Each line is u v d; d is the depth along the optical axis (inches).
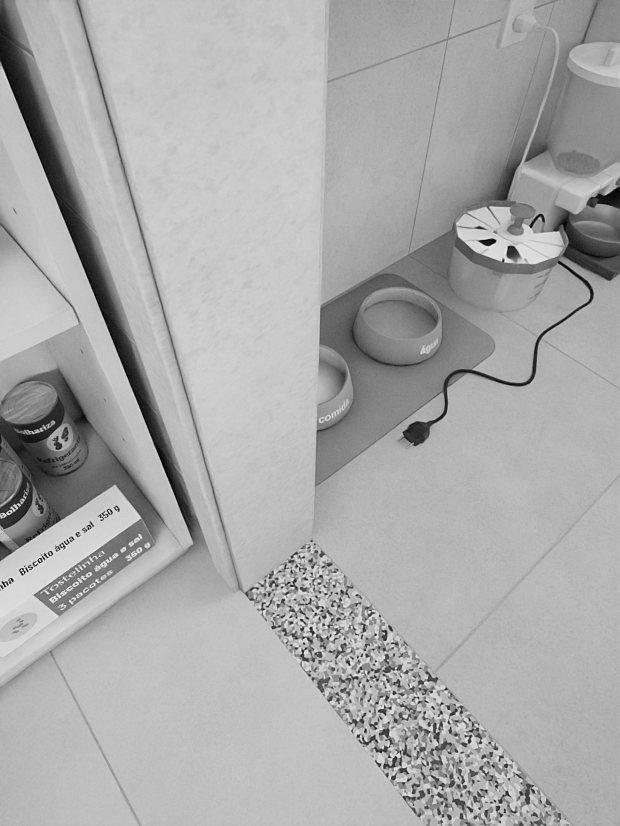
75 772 22.99
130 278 11.93
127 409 17.68
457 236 38.85
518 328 39.83
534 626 26.65
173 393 14.73
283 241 13.39
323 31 10.48
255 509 22.17
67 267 13.16
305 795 22.47
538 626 26.64
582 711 24.34
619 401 35.51
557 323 39.82
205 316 13.21
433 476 31.98
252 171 11.43
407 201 40.50
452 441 33.54
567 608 27.18
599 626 26.64
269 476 21.12
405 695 24.77
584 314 40.77
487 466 32.41
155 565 25.62
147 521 26.98
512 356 38.06
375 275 43.70
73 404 30.10
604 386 36.32
